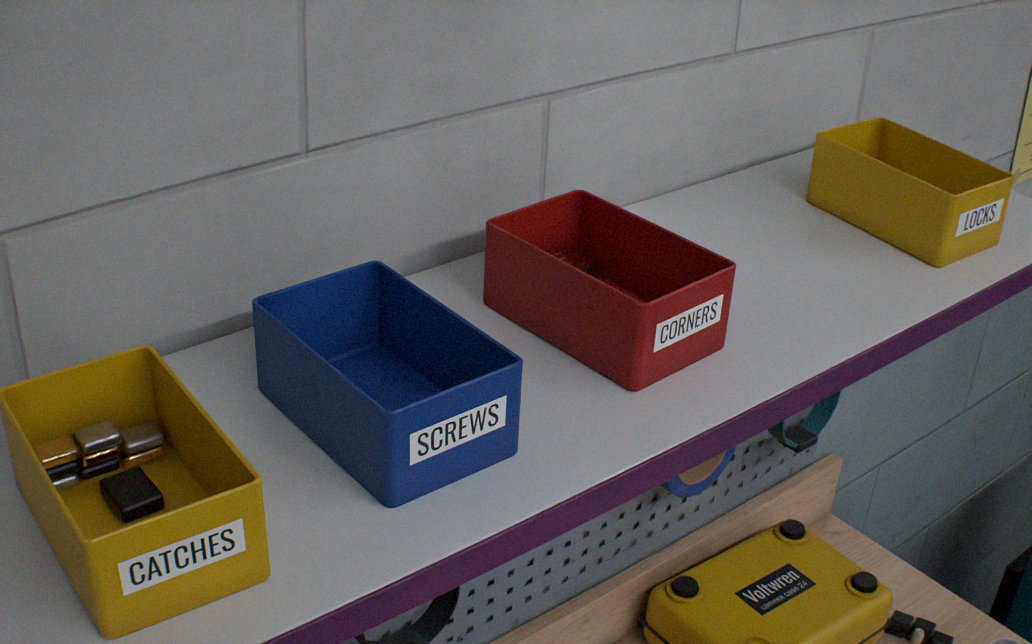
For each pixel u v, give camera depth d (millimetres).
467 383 706
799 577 1373
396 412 678
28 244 743
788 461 1485
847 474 1652
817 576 1376
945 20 1327
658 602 1342
